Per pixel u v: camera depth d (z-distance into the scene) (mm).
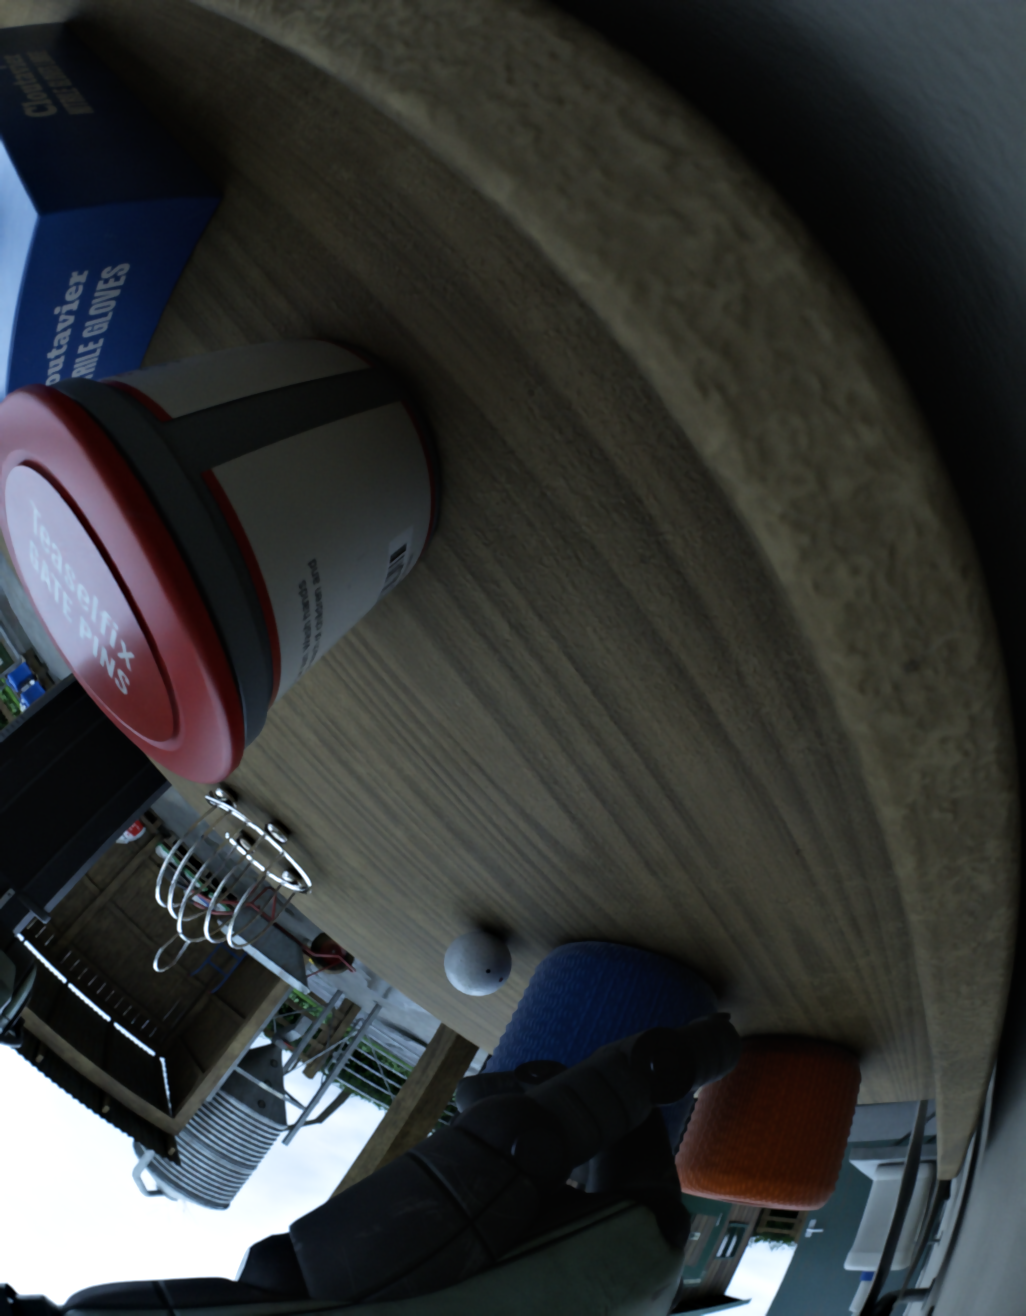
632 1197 73
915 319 58
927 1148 434
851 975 189
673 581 130
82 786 663
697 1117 244
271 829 366
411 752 230
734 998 243
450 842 264
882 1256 174
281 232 111
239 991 5196
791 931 189
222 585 79
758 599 121
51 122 58
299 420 98
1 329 94
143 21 53
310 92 78
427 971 449
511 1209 64
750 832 167
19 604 3777
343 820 311
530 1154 76
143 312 136
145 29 57
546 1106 88
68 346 120
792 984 212
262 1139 4071
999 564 83
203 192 101
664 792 175
